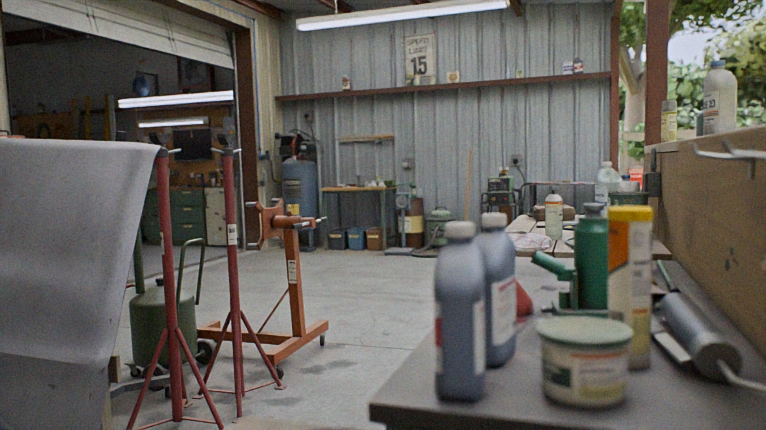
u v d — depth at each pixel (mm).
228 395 3029
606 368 721
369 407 772
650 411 717
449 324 754
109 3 6125
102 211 1674
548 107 7577
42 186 1753
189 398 3005
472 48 7814
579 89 7428
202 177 8774
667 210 2228
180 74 9076
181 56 7046
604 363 719
